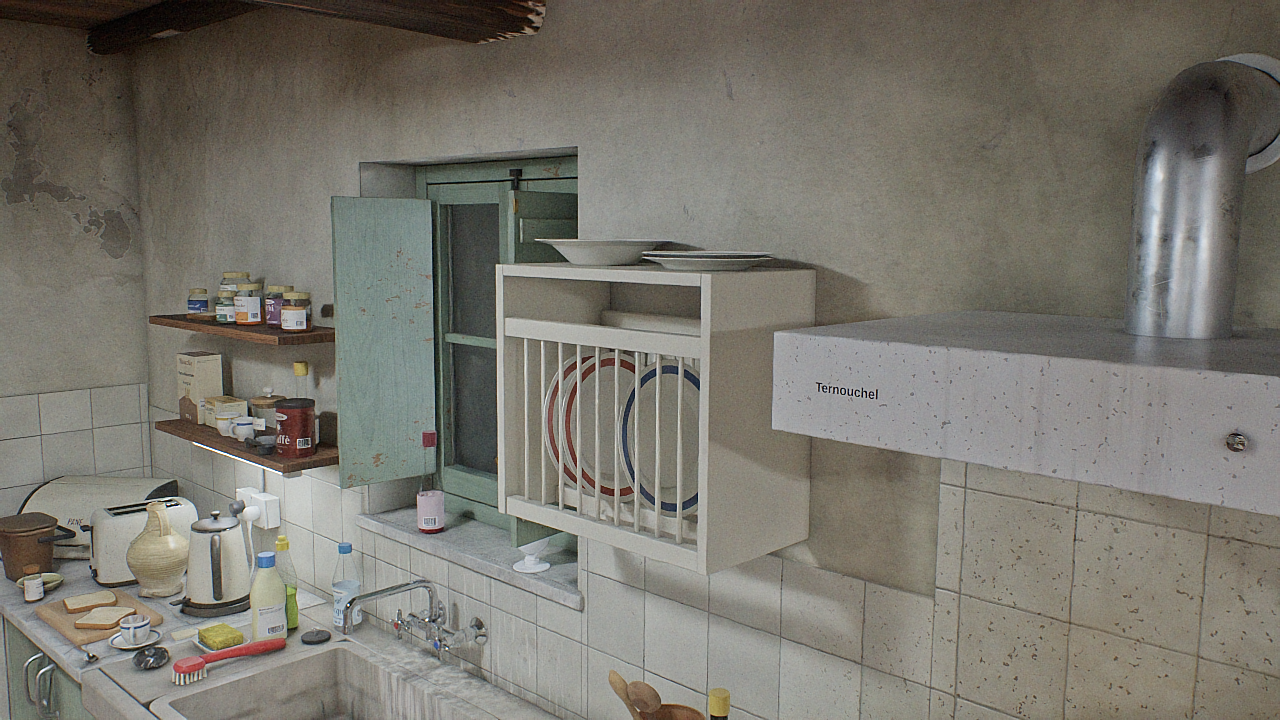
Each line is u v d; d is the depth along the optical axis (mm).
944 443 931
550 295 1748
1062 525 1306
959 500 1402
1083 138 1257
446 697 2119
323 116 2485
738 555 1466
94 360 3273
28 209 3097
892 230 1449
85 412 3259
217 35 2838
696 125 1680
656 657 1839
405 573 2393
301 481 2706
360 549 2526
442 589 2292
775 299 1473
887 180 1447
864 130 1465
